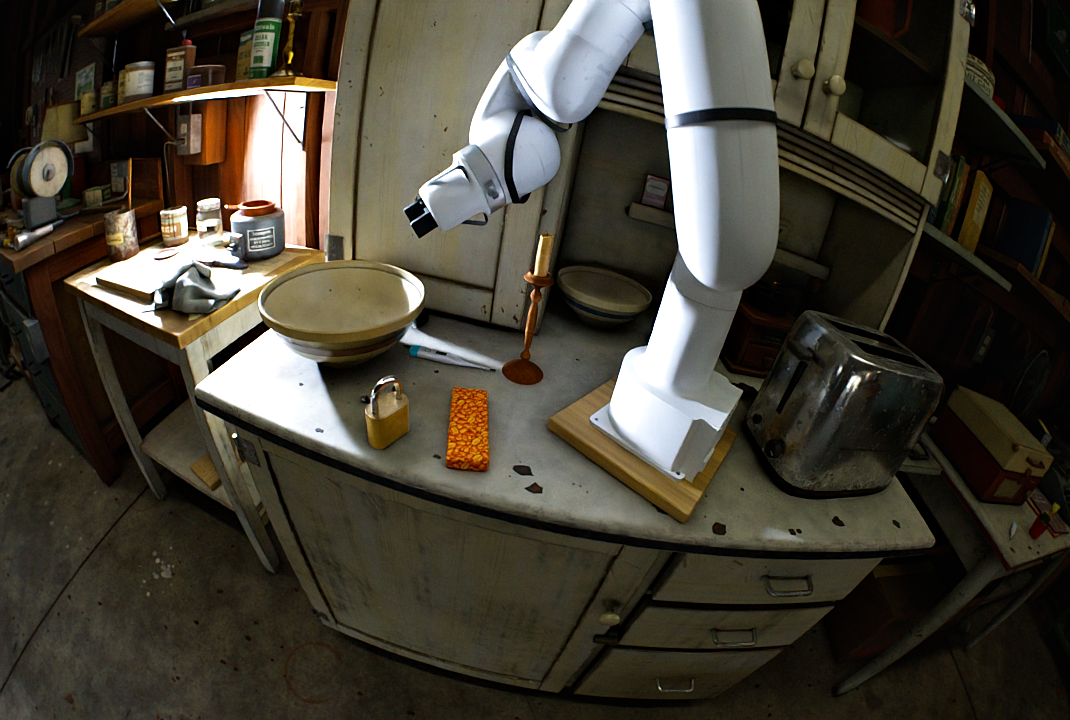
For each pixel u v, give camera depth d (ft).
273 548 2.819
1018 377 2.385
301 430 1.186
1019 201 1.810
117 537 2.183
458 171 1.265
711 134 0.744
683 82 0.735
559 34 1.056
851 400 1.182
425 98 1.626
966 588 1.651
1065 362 2.860
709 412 1.272
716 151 0.754
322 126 2.831
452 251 1.952
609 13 0.975
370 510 1.526
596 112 2.454
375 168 1.789
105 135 2.547
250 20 2.175
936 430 2.559
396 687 2.378
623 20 0.992
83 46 1.819
